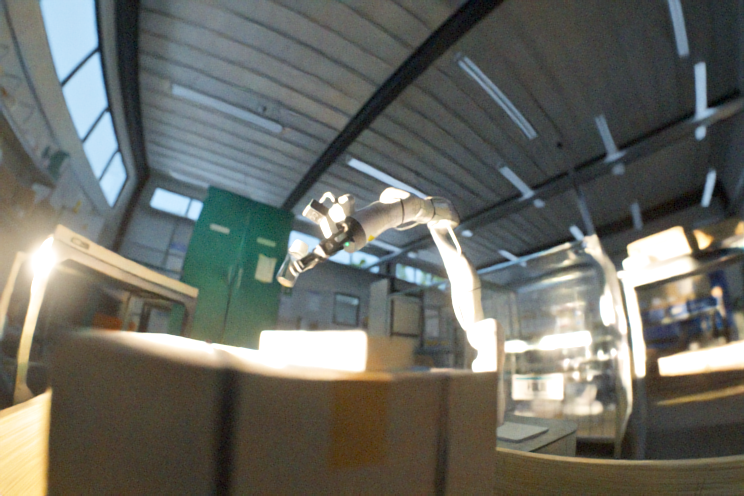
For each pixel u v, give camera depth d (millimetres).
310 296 6259
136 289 1477
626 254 4893
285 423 144
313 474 141
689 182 3306
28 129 1174
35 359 1089
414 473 181
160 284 1171
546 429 539
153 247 4521
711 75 1454
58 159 1550
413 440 191
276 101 3324
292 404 151
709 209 3184
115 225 3961
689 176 3168
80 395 84
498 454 381
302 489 133
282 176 4953
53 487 55
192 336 1815
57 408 74
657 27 1397
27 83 956
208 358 161
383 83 2981
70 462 67
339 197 5553
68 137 1811
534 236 6477
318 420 156
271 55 2657
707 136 2250
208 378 129
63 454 67
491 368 700
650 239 928
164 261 4592
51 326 2146
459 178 4621
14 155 1103
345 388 174
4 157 976
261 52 2586
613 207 4698
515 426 616
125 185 3948
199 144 4035
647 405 668
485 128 3476
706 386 534
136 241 4334
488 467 231
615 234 5209
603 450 800
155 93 2938
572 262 6132
